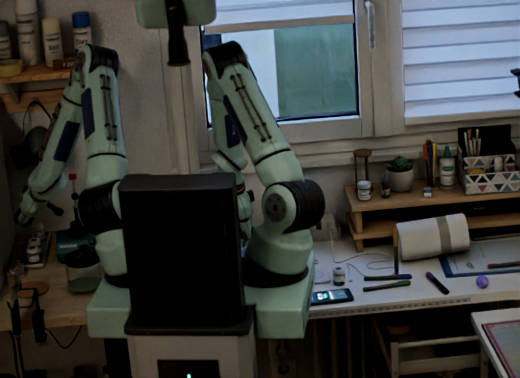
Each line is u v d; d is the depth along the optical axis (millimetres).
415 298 3533
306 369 4188
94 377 4143
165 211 2788
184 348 2885
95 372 4137
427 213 3874
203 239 2800
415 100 3850
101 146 3113
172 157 3908
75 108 3313
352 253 3850
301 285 3033
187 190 2764
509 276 3620
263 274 3023
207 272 2827
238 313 2869
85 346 4102
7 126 3832
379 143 3940
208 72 3154
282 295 2989
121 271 3080
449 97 3854
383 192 3823
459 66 3823
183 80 2847
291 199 2968
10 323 3349
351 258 3816
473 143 3824
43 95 3791
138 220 2804
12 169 3880
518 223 3847
